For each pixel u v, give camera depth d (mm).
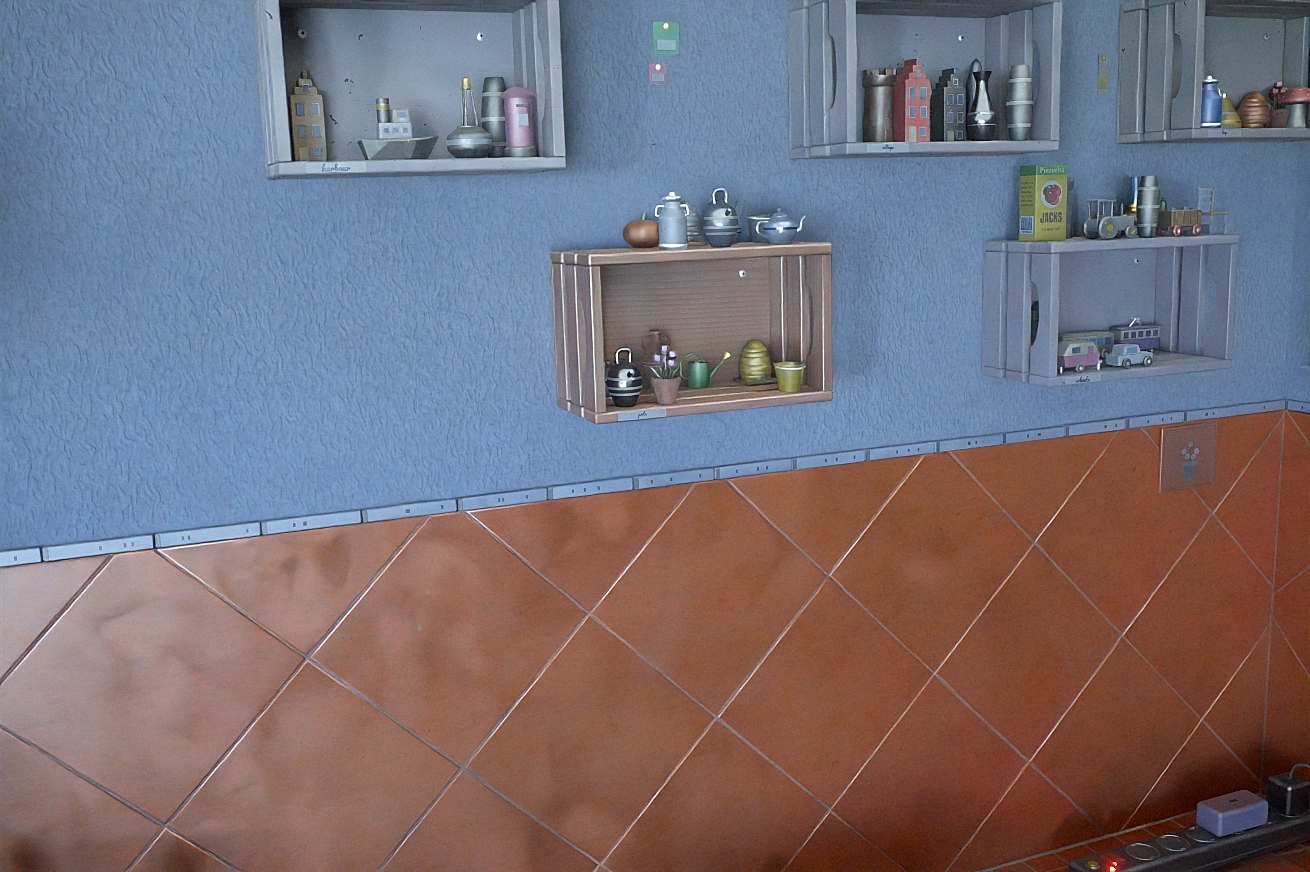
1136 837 1741
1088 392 1620
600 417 1228
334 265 1235
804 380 1363
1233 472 1728
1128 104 1545
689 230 1322
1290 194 1700
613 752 1428
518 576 1350
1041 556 1621
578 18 1289
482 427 1319
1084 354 1456
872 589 1528
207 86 1166
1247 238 1683
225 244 1194
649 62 1325
